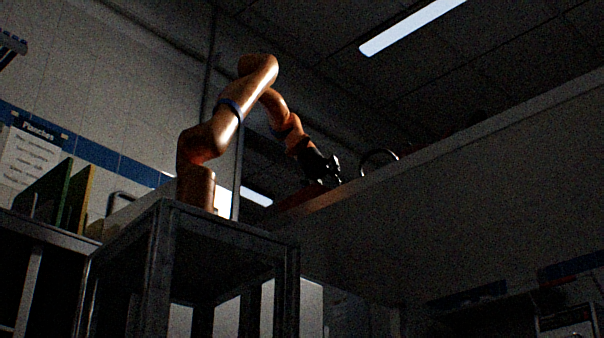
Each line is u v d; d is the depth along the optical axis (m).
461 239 1.747
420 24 3.590
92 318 1.452
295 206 1.680
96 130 2.745
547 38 3.783
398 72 4.063
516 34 3.761
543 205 1.584
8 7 2.638
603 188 1.513
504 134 1.330
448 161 1.418
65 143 2.613
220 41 3.529
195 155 1.613
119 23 3.051
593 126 1.302
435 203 1.578
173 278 1.598
